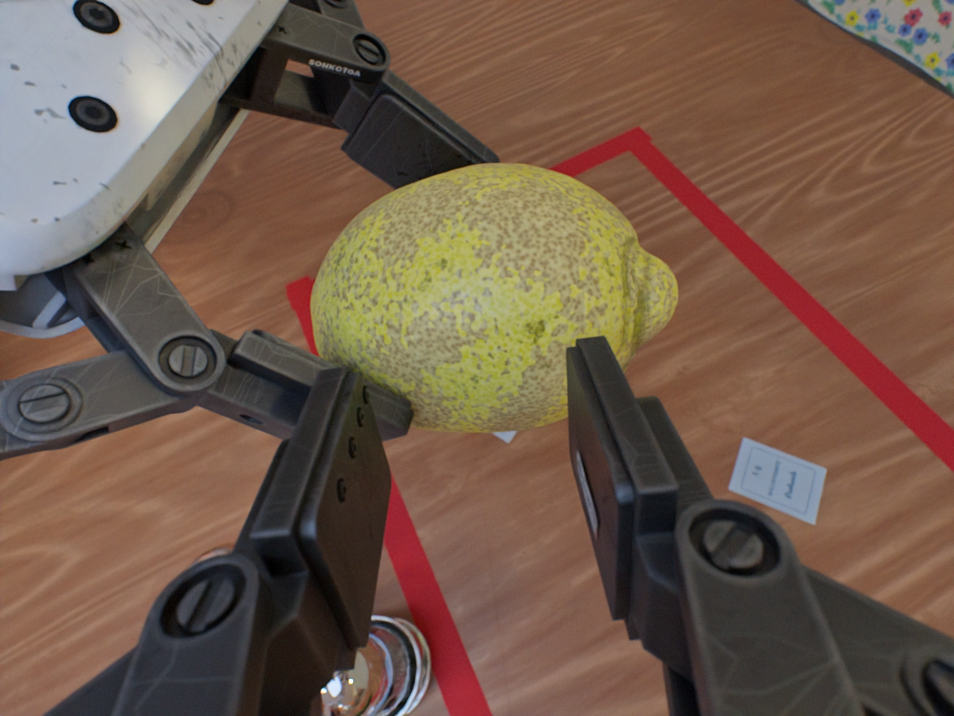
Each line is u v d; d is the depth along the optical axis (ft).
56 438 0.284
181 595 0.204
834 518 1.242
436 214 0.372
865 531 1.222
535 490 1.349
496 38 2.287
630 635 0.257
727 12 2.191
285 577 0.221
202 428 1.541
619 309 0.370
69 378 0.293
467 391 0.376
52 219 0.254
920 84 1.874
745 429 1.364
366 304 0.378
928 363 1.393
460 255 0.352
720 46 2.094
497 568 1.271
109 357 0.306
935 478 1.259
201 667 0.173
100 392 0.300
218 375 0.320
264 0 0.353
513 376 0.365
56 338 1.763
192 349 0.320
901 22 1.903
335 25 0.438
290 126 2.158
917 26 1.866
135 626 1.301
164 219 0.410
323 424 0.265
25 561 1.411
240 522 1.395
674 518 0.213
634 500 0.211
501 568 1.270
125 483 1.486
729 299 1.550
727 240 1.650
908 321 1.456
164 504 1.443
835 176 1.722
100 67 0.281
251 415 0.356
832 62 1.978
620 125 1.947
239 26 0.335
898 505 1.240
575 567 1.253
